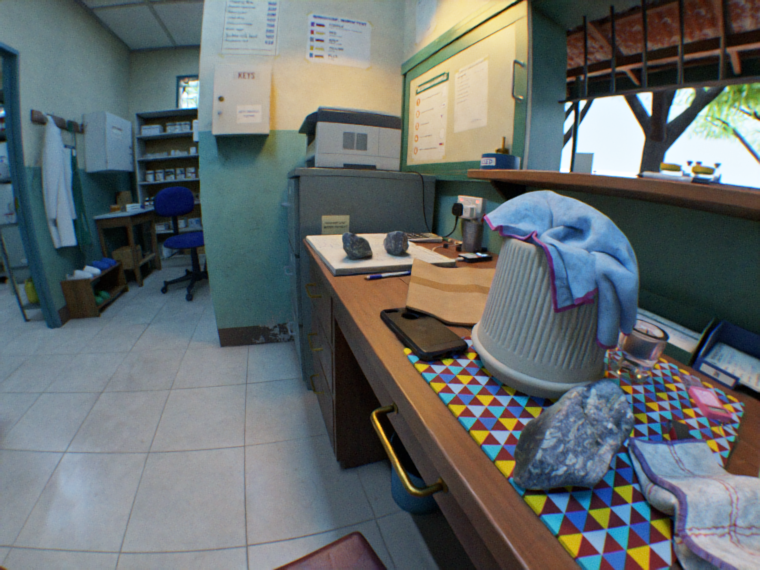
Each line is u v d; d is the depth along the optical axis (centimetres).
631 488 13.5
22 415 79.3
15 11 75.9
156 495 68.5
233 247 145.1
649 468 13.1
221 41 106.2
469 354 32.9
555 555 11.0
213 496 73.4
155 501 66.4
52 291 150.6
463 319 41.6
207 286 257.4
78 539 46.3
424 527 68.7
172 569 48.3
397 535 66.6
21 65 94.2
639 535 10.2
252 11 104.7
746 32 67.0
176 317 192.5
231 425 105.1
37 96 115.1
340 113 98.4
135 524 57.1
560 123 74.1
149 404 107.7
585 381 22.5
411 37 124.8
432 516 72.2
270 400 122.6
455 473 18.2
